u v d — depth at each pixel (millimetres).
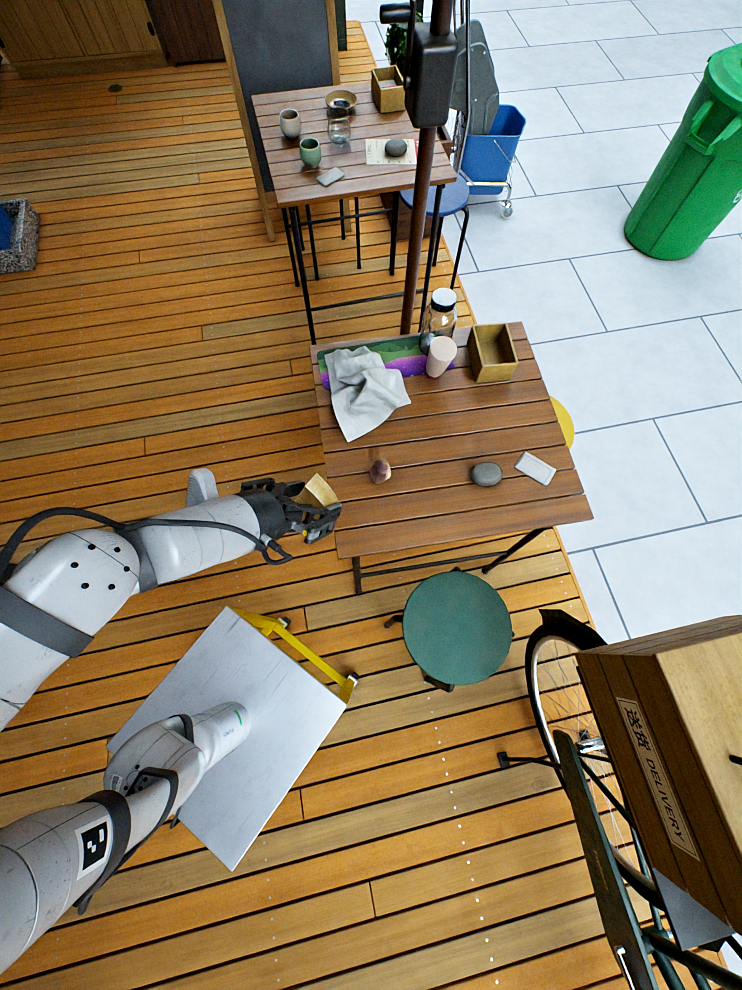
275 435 1701
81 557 275
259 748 770
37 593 257
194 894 1174
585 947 1152
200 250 2061
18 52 2411
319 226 2142
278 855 1209
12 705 247
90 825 350
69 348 1833
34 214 2068
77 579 271
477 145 2108
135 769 472
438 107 762
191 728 586
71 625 269
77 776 1285
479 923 1165
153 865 1195
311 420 1730
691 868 516
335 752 1305
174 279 1990
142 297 1945
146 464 1642
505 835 1239
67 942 1132
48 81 2534
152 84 2548
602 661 622
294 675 815
